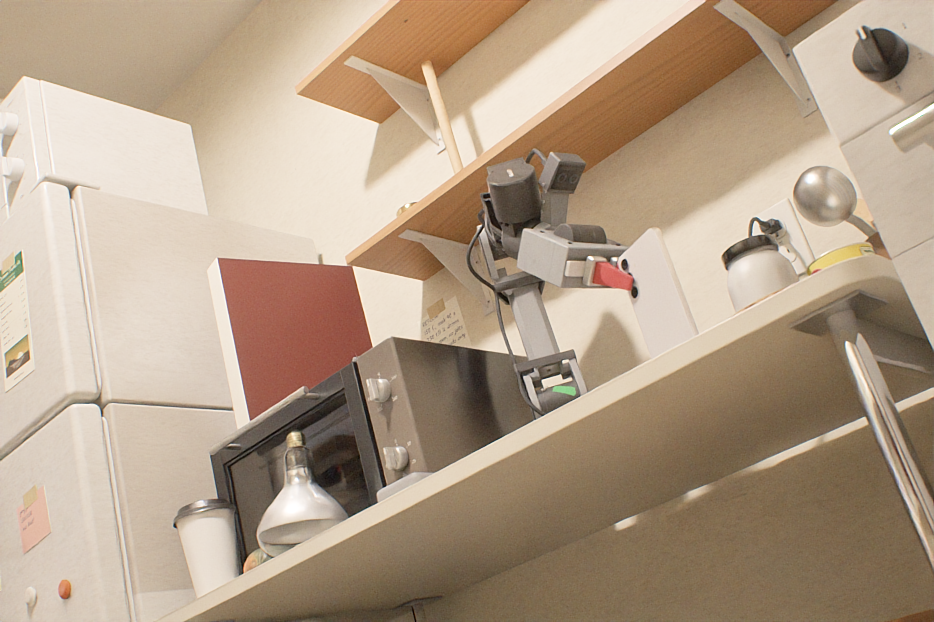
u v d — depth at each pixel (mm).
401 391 1431
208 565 1503
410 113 1996
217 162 2510
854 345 920
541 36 1891
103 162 1964
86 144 1953
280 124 2365
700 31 1501
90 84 2565
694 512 1587
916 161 790
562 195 1255
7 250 1806
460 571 1662
